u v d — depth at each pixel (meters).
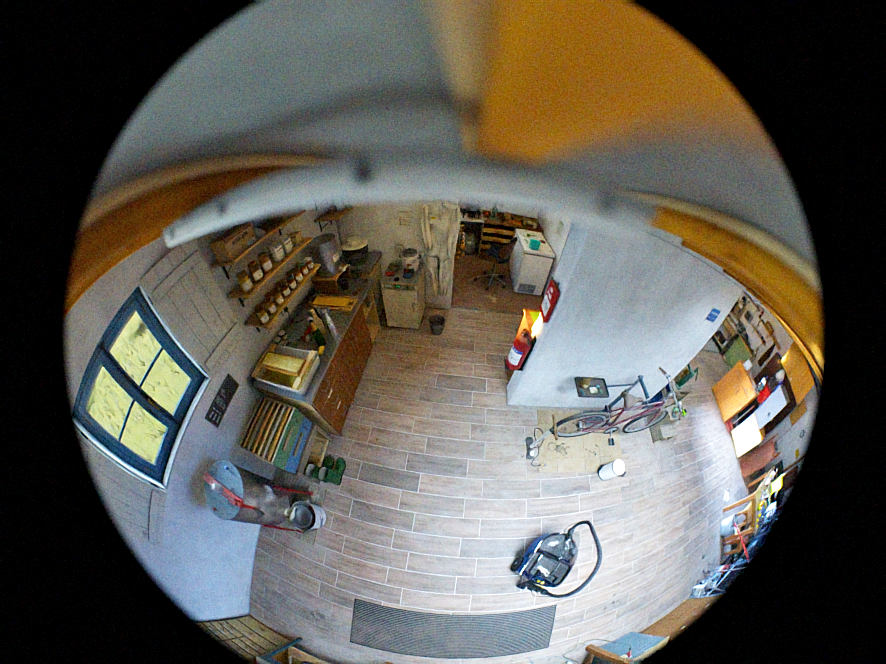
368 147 0.622
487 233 4.562
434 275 3.014
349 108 0.255
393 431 2.221
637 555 1.030
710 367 2.752
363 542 1.411
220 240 0.890
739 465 1.108
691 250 0.860
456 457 2.059
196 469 0.779
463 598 1.068
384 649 0.554
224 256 0.968
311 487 1.687
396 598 1.040
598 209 0.237
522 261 3.468
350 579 1.118
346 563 1.231
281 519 1.098
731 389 1.806
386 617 0.868
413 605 1.000
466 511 1.687
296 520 1.269
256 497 0.914
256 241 1.168
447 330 3.249
